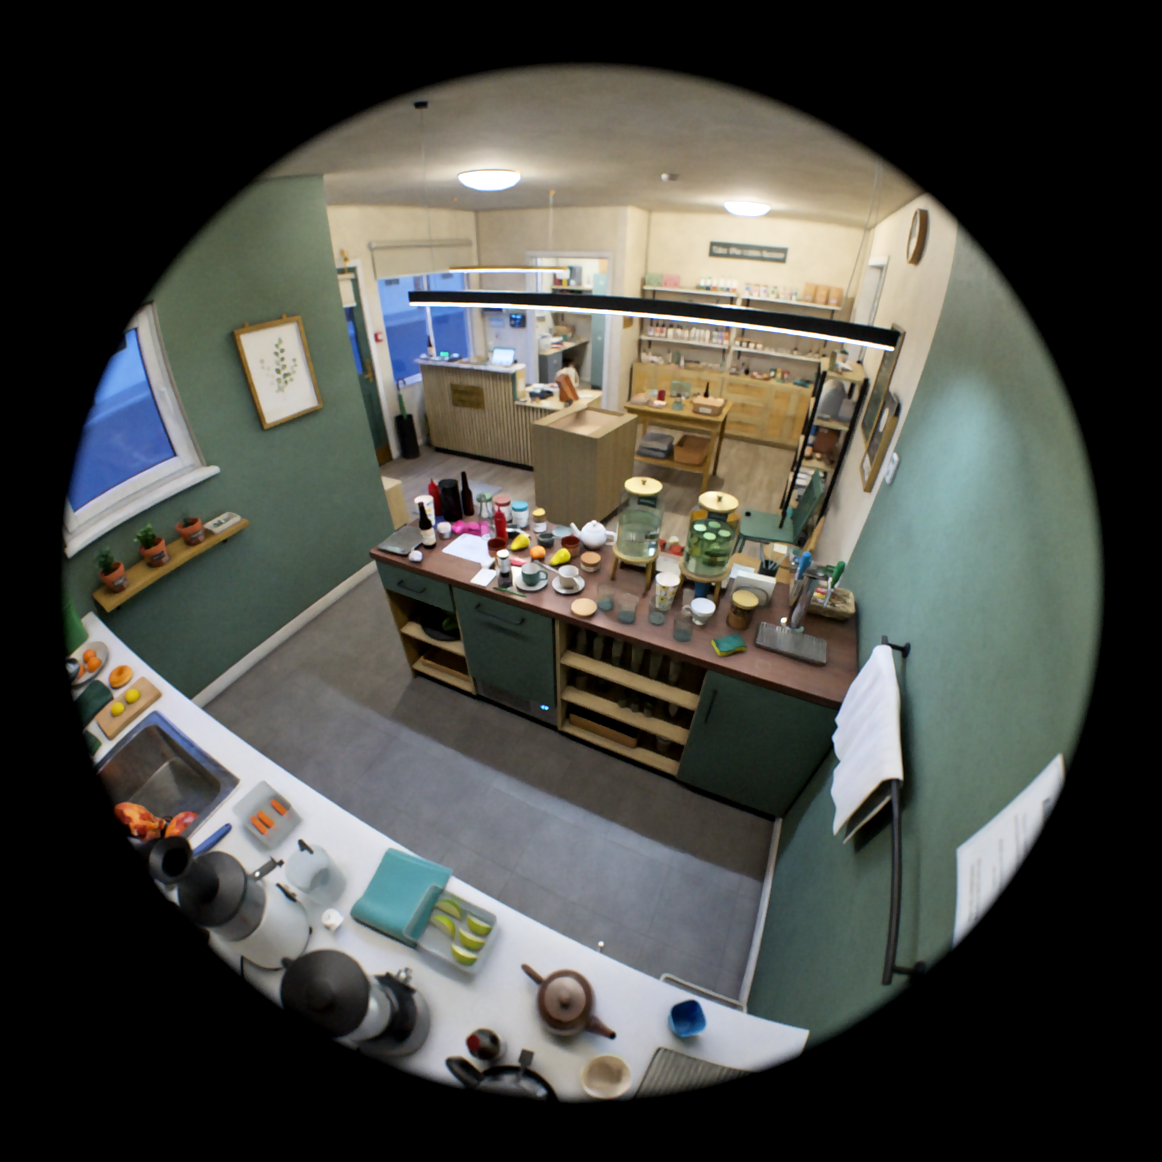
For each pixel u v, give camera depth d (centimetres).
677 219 498.5
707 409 414.1
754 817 202.4
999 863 51.4
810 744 159.9
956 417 118.6
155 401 183.8
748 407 557.9
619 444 375.1
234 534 237.6
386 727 237.8
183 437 199.5
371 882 98.8
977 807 64.3
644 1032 77.7
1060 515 61.7
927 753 88.3
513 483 474.7
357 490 312.2
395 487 371.9
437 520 230.3
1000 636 73.6
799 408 532.8
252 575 254.5
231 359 207.8
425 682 263.1
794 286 490.0
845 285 466.8
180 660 223.6
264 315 215.6
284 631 284.0
